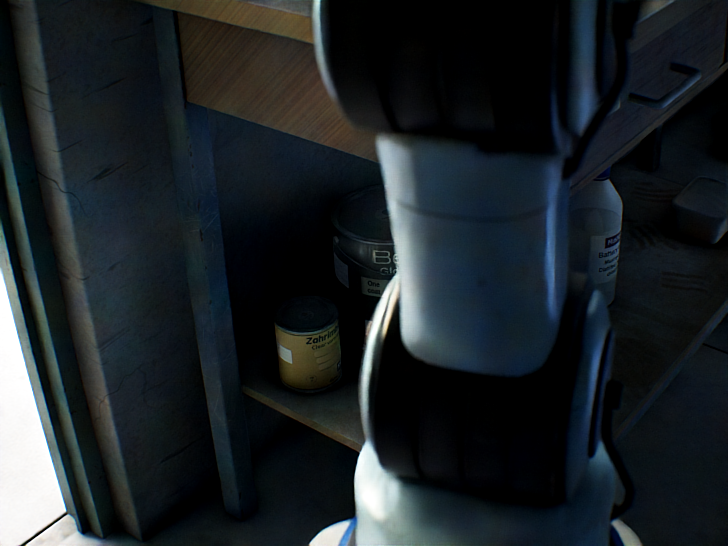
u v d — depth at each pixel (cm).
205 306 148.7
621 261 182.5
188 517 171.1
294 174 168.2
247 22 116.0
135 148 140.7
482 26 40.9
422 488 62.1
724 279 176.6
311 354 153.7
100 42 130.3
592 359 57.5
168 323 156.1
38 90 127.6
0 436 188.5
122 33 132.6
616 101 47.9
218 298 149.0
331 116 118.0
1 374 203.8
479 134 45.0
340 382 159.0
